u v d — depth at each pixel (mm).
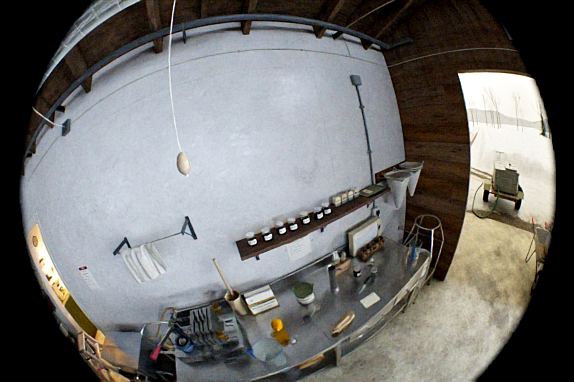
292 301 1063
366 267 1198
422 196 1581
